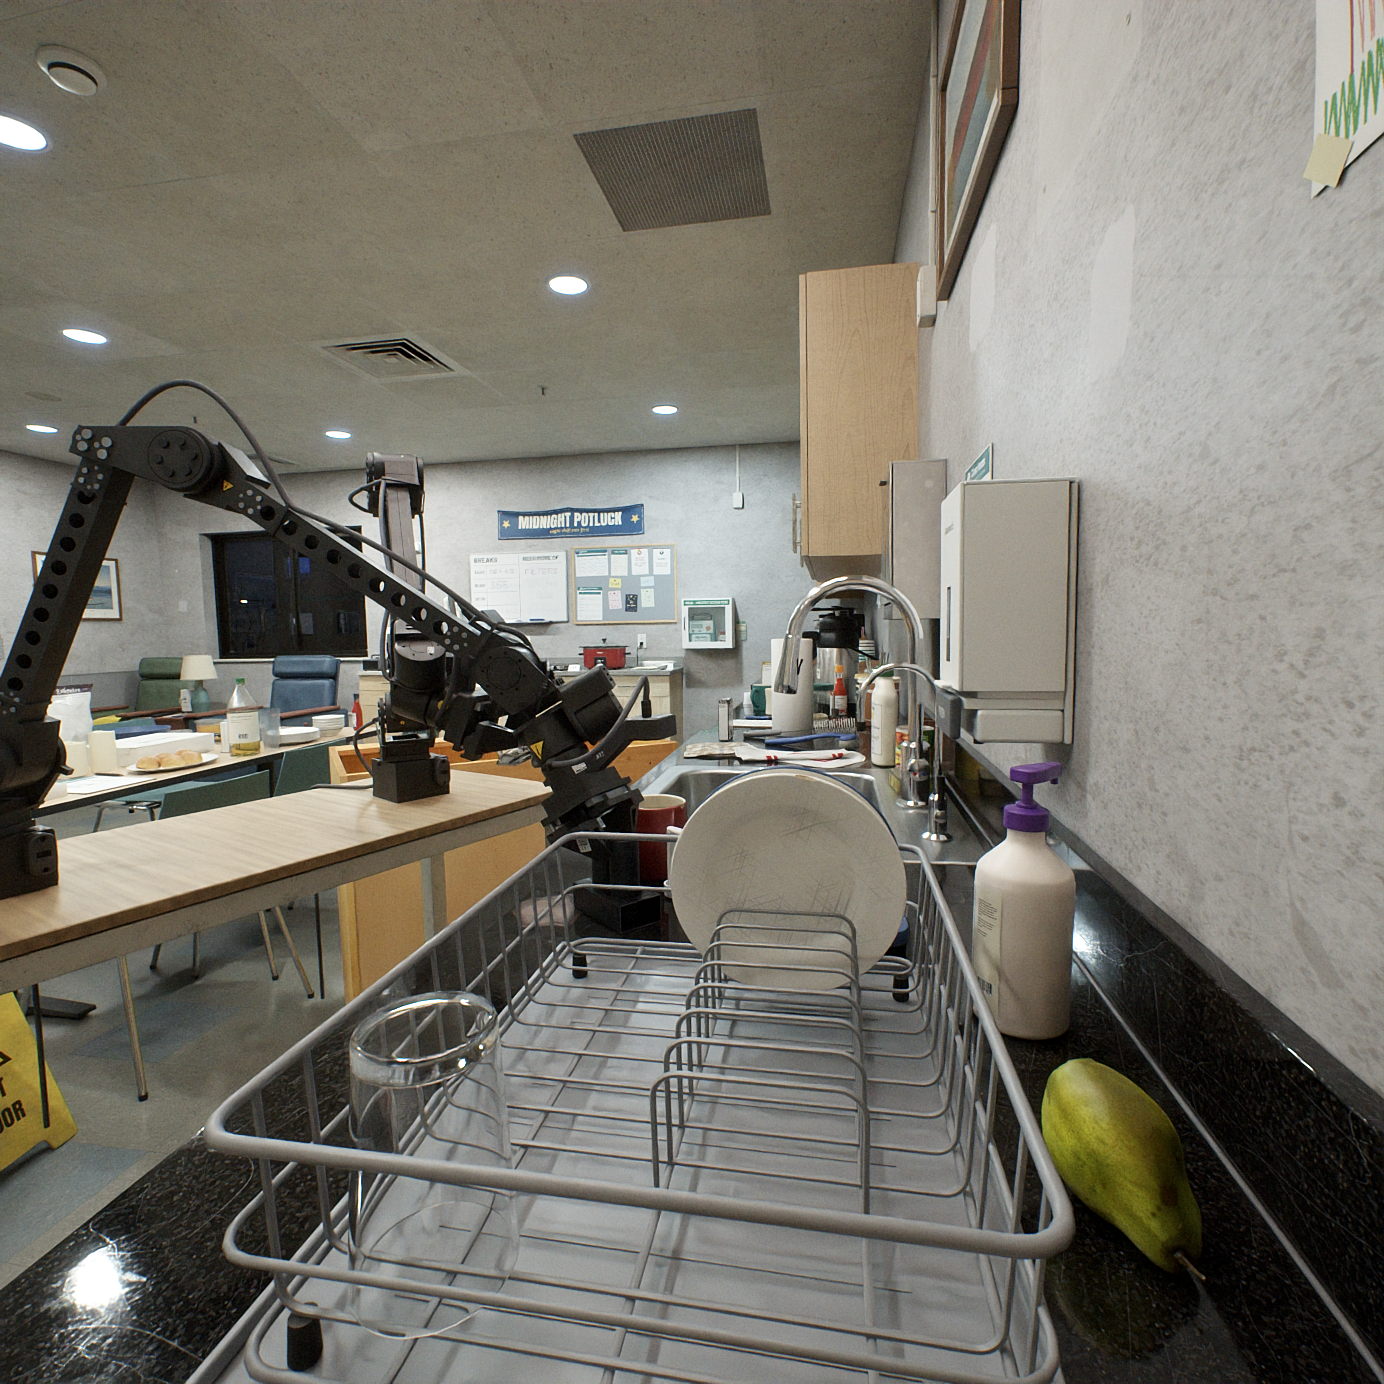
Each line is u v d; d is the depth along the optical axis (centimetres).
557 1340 32.0
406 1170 25.7
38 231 261.3
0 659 550.6
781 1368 30.7
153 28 174.7
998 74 97.3
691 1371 28.3
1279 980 40.6
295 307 323.5
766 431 544.8
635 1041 55.1
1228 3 45.7
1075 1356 31.3
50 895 79.8
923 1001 54.2
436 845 107.7
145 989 251.4
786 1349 24.0
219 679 689.3
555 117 206.1
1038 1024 54.1
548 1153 43.4
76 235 264.1
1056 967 53.9
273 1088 50.5
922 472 158.5
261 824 107.9
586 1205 39.4
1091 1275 35.1
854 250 281.5
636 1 168.7
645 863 90.1
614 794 79.6
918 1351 31.3
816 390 211.8
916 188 208.8
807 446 217.2
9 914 74.6
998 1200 38.4
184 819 111.6
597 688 79.0
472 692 88.9
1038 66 87.2
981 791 111.4
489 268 291.6
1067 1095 38.8
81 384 418.5
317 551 77.6
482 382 426.0
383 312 329.9
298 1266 27.4
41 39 176.9
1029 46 91.2
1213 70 47.6
